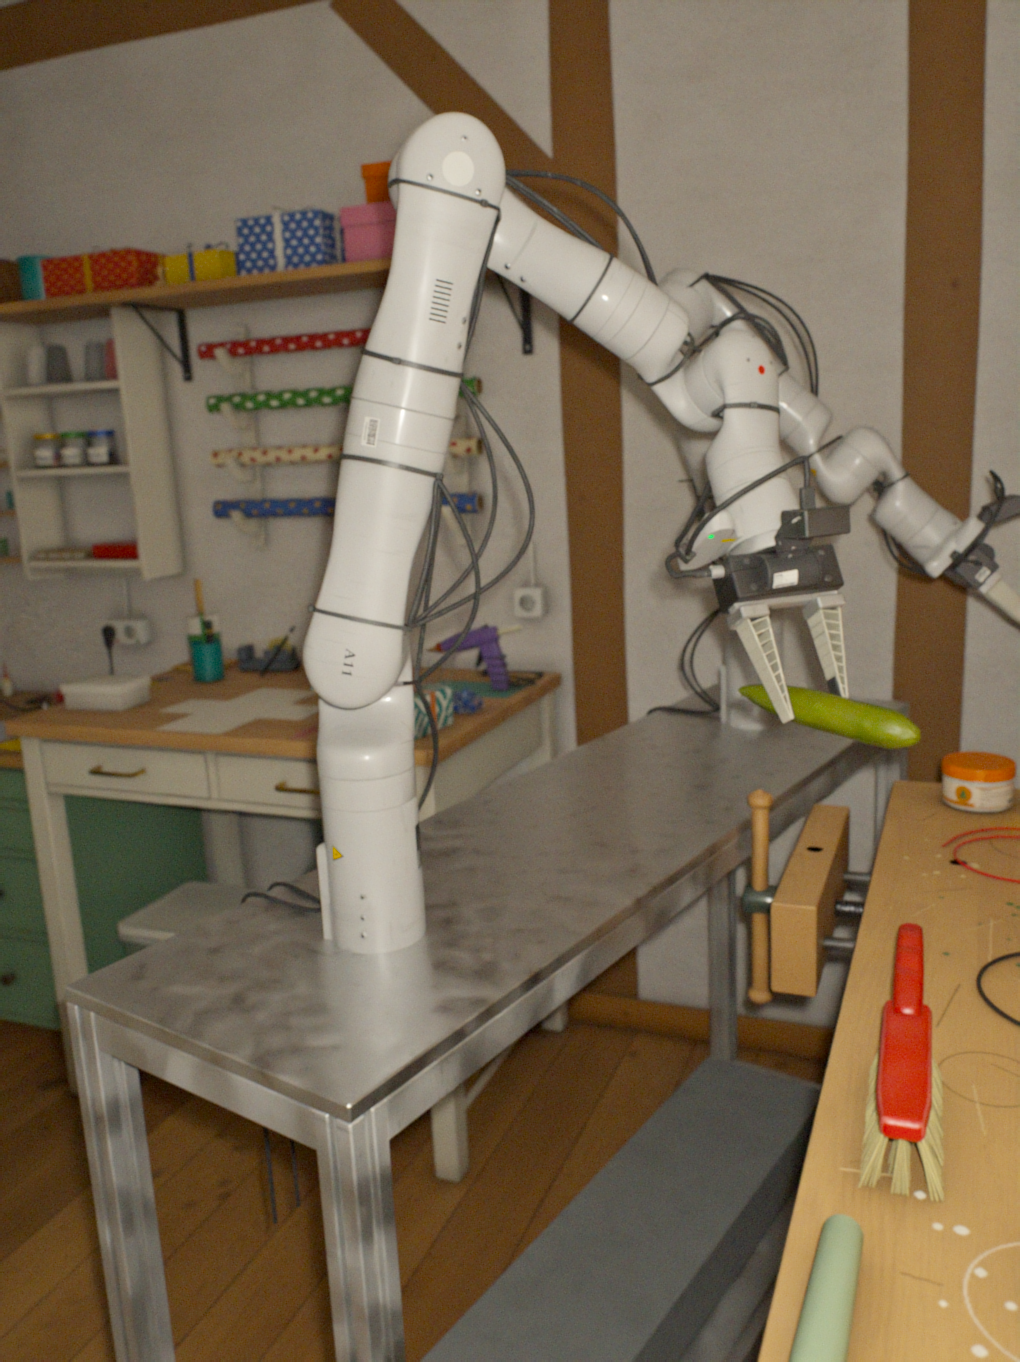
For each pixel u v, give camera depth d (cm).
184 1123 235.2
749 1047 253.1
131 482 269.1
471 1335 144.0
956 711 222.2
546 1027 265.2
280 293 250.2
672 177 221.8
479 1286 185.9
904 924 96.6
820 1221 71.6
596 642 248.1
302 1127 85.7
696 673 241.0
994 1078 86.1
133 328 266.2
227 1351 175.1
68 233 279.0
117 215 272.5
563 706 254.6
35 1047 268.6
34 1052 266.3
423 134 90.0
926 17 199.6
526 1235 197.3
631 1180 172.3
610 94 222.8
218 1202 209.9
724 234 220.3
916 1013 83.9
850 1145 79.0
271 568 276.8
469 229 92.2
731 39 212.5
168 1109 240.5
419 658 106.5
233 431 272.7
